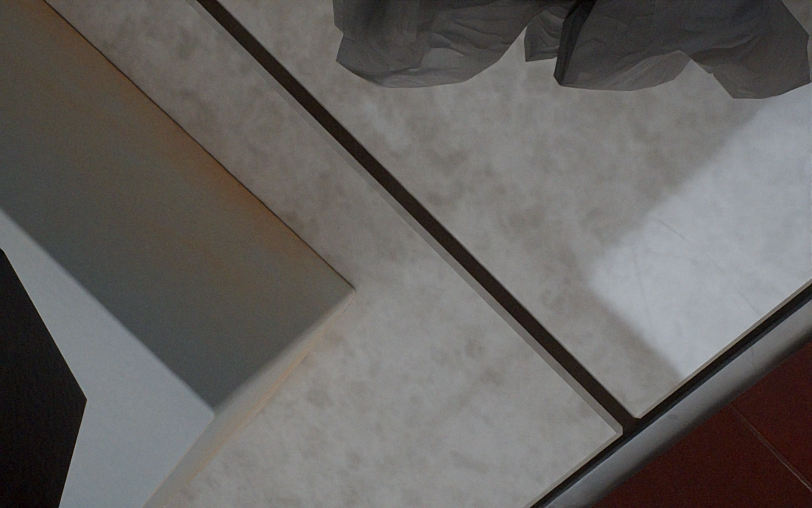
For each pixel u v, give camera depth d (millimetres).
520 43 204
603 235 210
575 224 212
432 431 240
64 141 215
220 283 213
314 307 224
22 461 88
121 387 198
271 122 229
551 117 206
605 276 213
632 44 117
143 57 236
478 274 224
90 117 224
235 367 201
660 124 199
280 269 226
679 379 214
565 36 143
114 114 229
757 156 195
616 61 120
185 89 235
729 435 1257
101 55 239
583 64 125
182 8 228
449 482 242
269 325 213
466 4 147
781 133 192
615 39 121
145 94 239
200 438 198
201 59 231
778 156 193
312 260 233
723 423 1255
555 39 155
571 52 140
